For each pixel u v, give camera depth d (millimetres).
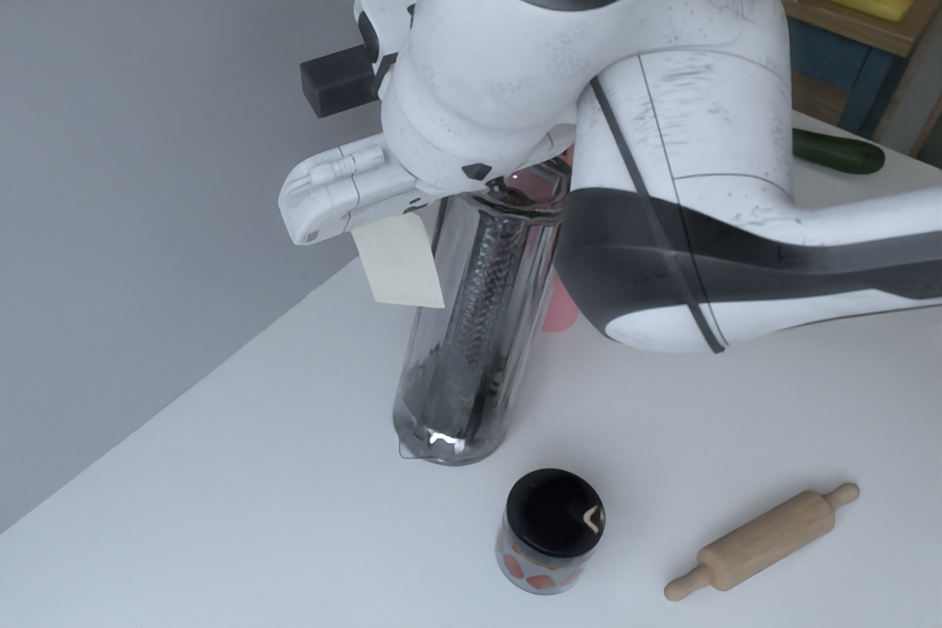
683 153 302
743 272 280
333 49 798
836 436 780
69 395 742
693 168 298
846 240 269
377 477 789
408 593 697
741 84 308
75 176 631
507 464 790
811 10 1311
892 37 1233
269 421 846
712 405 822
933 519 705
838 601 657
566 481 679
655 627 655
